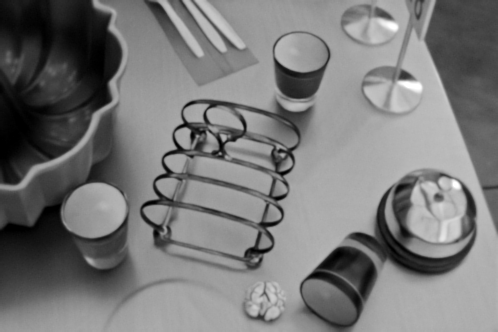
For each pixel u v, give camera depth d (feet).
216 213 1.680
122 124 2.072
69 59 2.143
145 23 2.328
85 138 1.635
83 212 1.663
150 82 2.173
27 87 2.111
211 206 1.921
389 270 1.829
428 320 1.747
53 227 1.856
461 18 6.570
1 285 1.744
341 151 2.051
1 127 1.838
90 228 1.638
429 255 1.786
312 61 1.988
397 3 2.450
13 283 1.750
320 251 1.855
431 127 2.121
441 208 1.754
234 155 2.025
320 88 2.191
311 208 1.932
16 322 1.687
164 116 2.097
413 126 2.120
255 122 2.099
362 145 2.068
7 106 1.844
